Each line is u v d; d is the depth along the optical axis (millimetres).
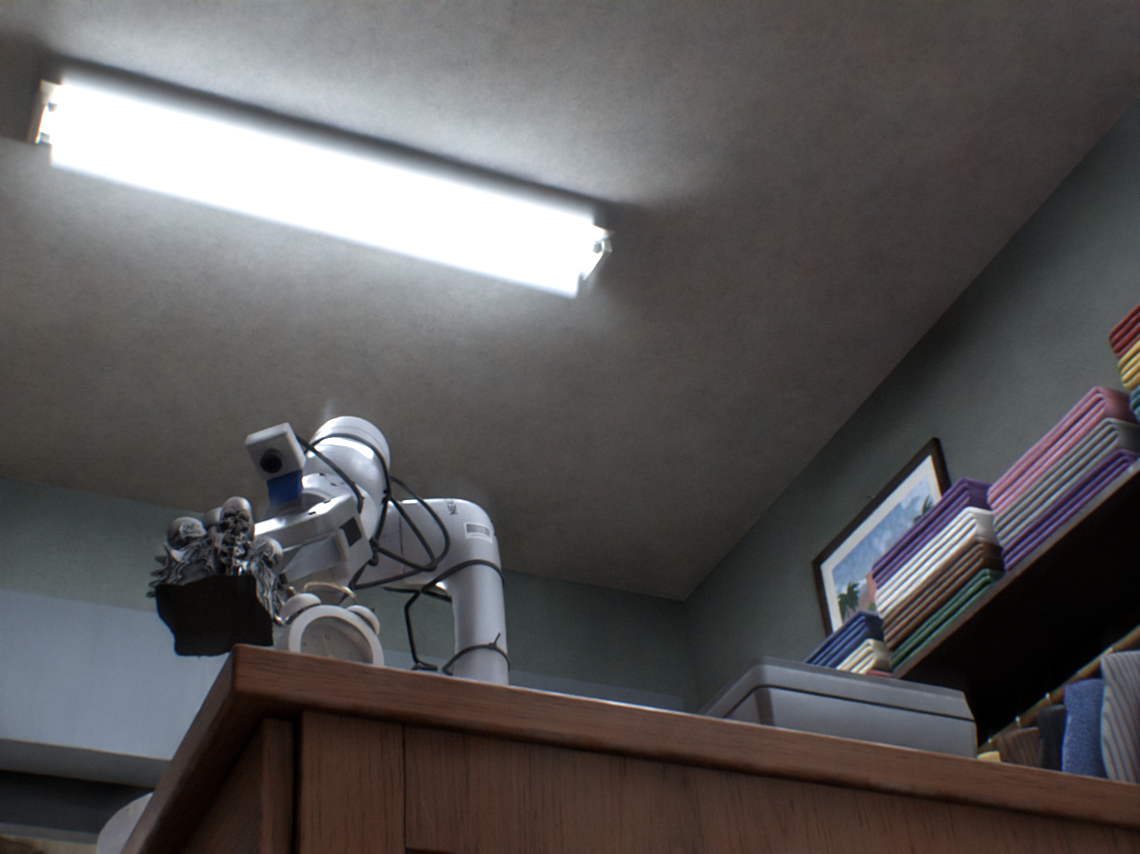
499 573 1581
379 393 4159
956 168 3671
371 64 3343
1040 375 3656
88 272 3759
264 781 852
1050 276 3693
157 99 3380
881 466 4168
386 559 1585
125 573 4310
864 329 4080
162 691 4154
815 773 981
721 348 4104
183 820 974
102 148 3380
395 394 4166
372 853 845
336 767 865
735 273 3893
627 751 940
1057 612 3127
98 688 4090
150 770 4090
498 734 914
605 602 4894
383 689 895
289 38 3280
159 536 4416
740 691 1085
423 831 863
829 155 3616
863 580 4123
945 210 3772
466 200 3600
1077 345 3560
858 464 4269
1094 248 3572
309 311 3906
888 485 4084
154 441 4254
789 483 4572
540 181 3624
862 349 4140
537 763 916
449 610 4653
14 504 4298
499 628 1541
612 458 4432
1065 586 3055
